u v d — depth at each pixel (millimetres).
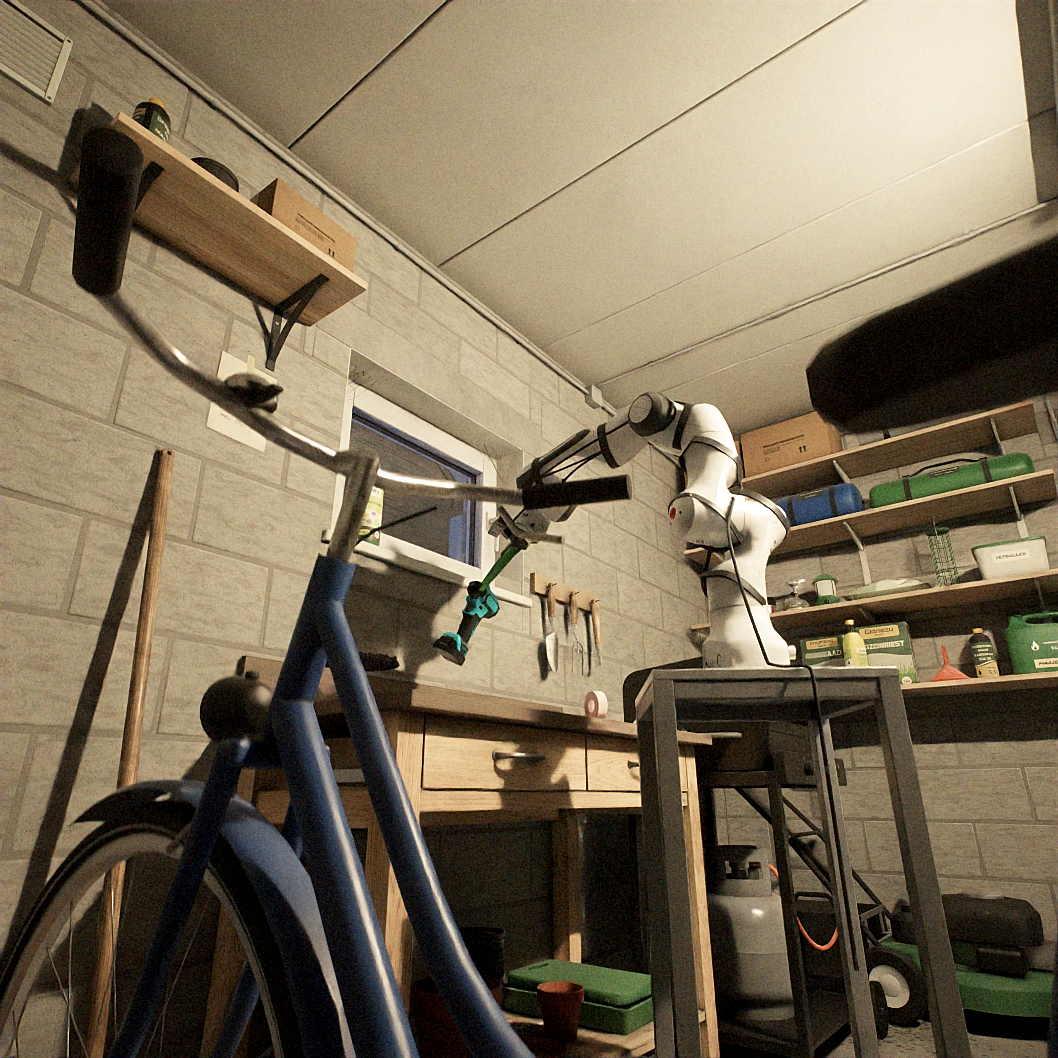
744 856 2115
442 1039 1285
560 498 832
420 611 1976
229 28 1659
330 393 1888
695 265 2400
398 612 1910
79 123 1494
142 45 1634
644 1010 1648
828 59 1729
